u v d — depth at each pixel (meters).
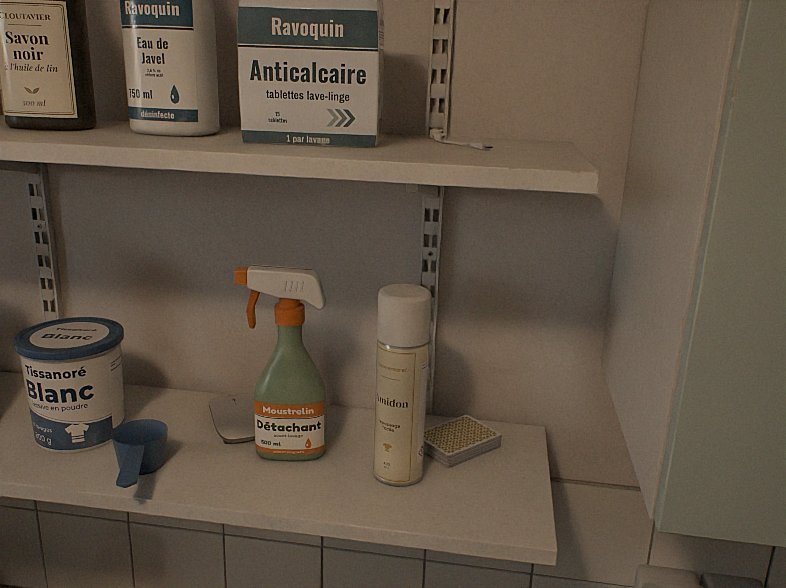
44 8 0.698
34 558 1.123
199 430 0.877
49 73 0.716
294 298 0.767
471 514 0.730
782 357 0.505
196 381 0.991
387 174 0.597
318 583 1.052
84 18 0.734
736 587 0.921
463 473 0.803
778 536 0.546
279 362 0.784
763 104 0.459
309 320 0.937
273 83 0.670
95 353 0.791
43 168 0.922
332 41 0.654
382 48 0.684
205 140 0.699
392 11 0.807
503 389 0.923
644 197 0.701
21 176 0.939
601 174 0.824
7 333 1.016
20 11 0.698
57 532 1.100
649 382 0.618
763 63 0.452
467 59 0.810
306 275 0.760
